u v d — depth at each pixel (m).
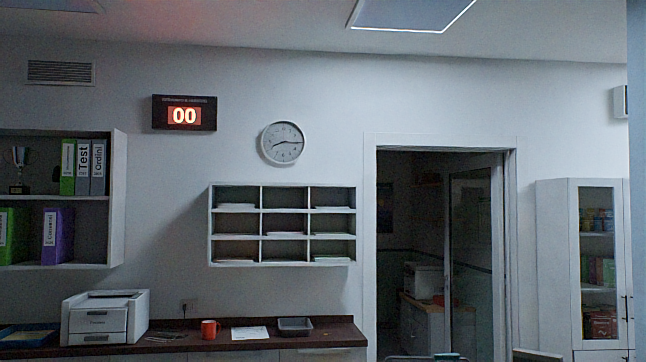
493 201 3.710
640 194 2.386
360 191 3.359
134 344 2.753
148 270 3.162
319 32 3.015
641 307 2.376
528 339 3.440
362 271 3.333
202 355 2.760
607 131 3.605
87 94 3.171
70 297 2.807
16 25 2.971
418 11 2.625
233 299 3.218
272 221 3.263
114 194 2.904
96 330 2.706
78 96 3.164
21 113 3.117
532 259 3.486
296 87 3.340
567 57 3.506
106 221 3.134
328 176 3.337
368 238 3.337
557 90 3.574
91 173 2.861
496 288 3.653
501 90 3.522
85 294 2.942
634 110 2.431
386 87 3.419
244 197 3.248
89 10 2.657
